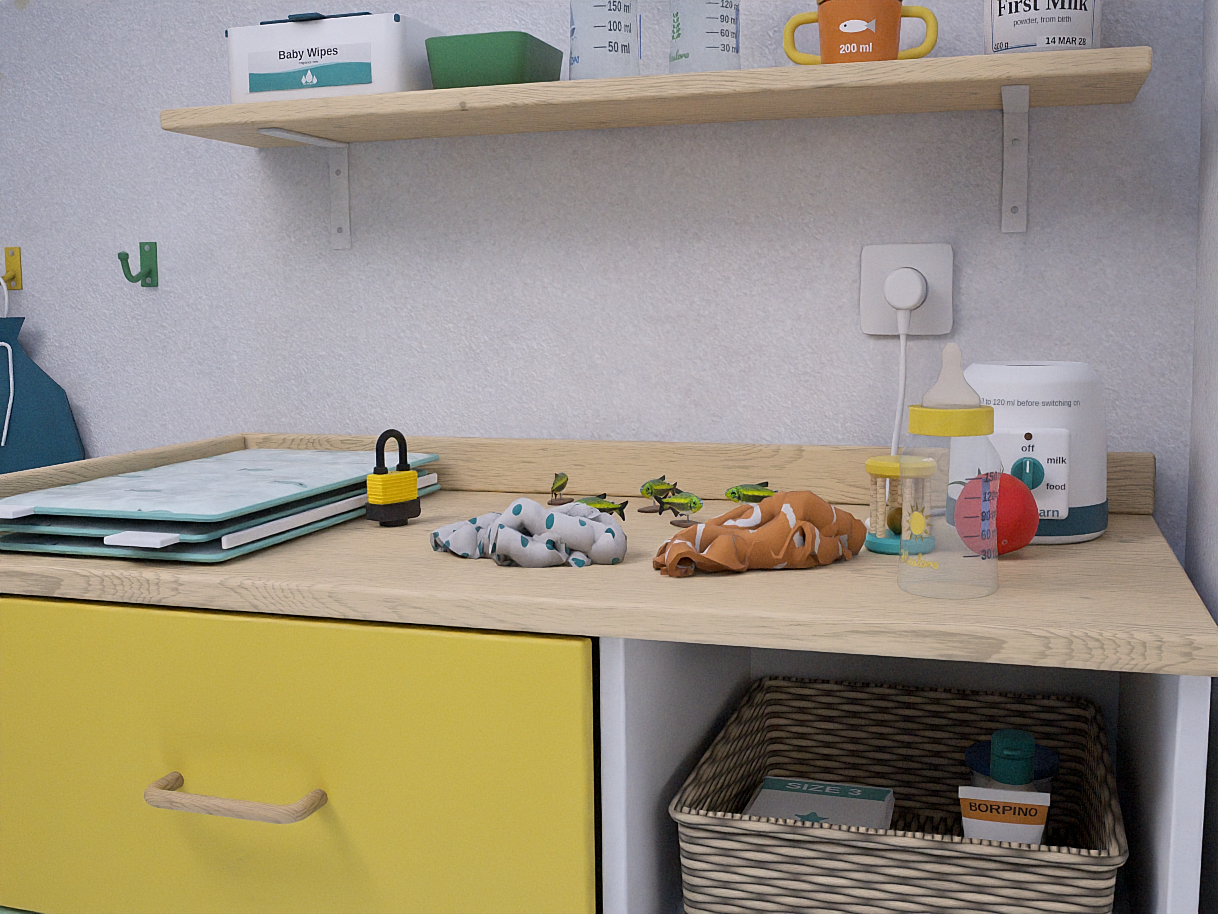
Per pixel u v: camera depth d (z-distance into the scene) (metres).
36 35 1.463
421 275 1.352
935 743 1.155
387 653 0.888
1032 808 0.884
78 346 1.492
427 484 1.290
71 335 1.493
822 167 1.216
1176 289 1.135
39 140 1.477
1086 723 1.109
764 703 1.185
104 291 1.473
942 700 1.151
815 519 0.930
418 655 0.881
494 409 1.344
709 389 1.273
